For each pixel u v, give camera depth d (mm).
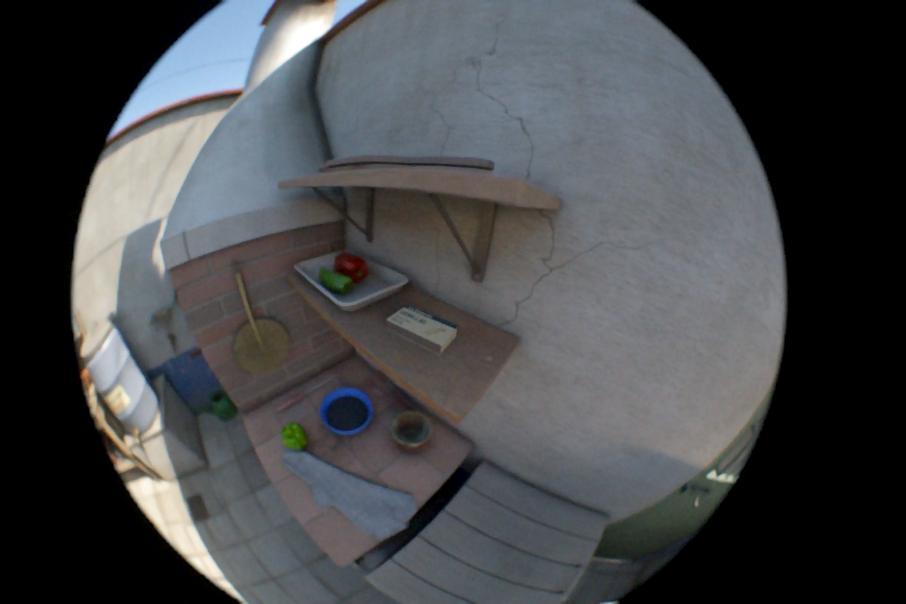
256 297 515
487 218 369
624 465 286
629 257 238
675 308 196
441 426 663
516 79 235
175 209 257
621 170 203
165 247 244
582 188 255
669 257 190
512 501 458
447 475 514
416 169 177
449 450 585
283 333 610
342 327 387
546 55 178
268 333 566
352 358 898
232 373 492
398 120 413
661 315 217
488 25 190
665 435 211
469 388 295
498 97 271
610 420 310
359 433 605
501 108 278
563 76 185
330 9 300
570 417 374
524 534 345
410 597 167
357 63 407
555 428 406
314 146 566
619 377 288
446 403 270
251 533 437
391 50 331
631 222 221
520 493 480
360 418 652
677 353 200
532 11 122
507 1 126
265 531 506
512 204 138
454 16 205
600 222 255
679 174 134
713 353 137
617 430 299
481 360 347
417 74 332
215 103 515
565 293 327
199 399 1018
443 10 203
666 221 178
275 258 529
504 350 371
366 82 420
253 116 403
